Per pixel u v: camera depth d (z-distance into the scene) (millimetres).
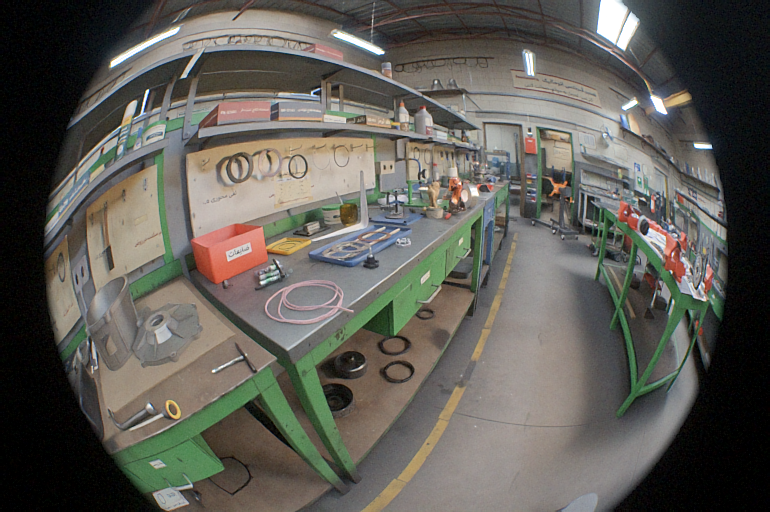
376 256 758
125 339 219
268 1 1697
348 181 1374
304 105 757
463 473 705
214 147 711
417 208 1417
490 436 889
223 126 527
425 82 5093
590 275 2290
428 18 3444
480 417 1027
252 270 693
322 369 1178
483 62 4162
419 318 1579
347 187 1375
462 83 4668
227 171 734
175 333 336
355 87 1375
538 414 922
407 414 1118
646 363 549
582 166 3861
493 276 2550
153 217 514
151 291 529
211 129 495
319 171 1178
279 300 530
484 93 4473
